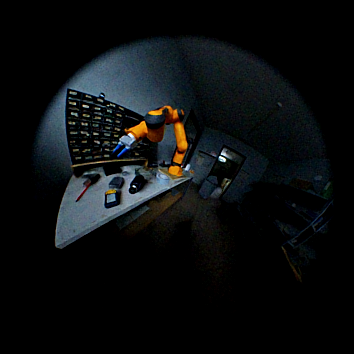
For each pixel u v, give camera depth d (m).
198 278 0.347
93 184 0.187
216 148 2.042
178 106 0.639
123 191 0.269
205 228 1.081
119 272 0.191
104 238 0.351
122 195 0.248
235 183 2.088
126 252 0.384
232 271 0.385
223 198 2.510
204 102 0.754
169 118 0.297
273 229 0.472
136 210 0.706
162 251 0.564
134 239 0.547
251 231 1.003
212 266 0.485
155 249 0.556
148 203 0.917
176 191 1.458
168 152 1.273
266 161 1.159
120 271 0.203
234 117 0.776
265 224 0.716
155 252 0.525
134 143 0.233
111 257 0.258
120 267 0.233
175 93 0.417
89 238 0.081
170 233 0.815
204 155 2.363
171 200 1.185
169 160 1.472
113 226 0.415
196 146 2.353
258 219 0.987
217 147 2.010
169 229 0.865
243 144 1.471
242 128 0.934
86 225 0.072
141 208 0.766
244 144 1.451
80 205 0.089
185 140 0.508
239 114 0.615
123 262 0.287
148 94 0.271
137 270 0.287
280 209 0.484
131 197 0.266
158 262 0.438
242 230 1.080
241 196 2.073
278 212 0.510
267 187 1.010
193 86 0.411
